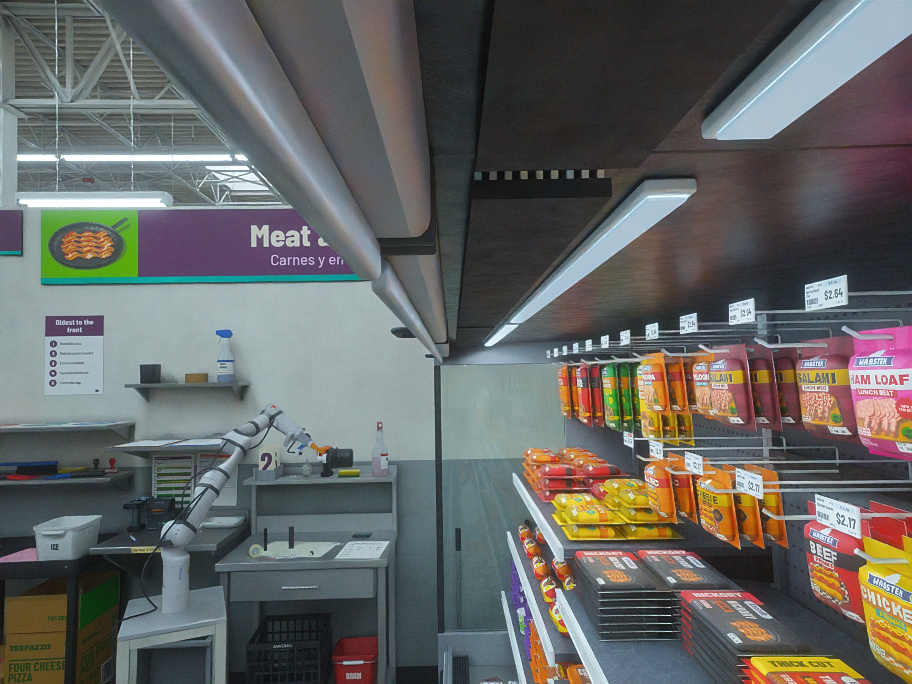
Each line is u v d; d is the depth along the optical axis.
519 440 3.280
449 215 0.554
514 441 3.280
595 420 2.245
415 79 0.221
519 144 0.332
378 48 0.161
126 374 3.278
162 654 3.130
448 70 0.292
